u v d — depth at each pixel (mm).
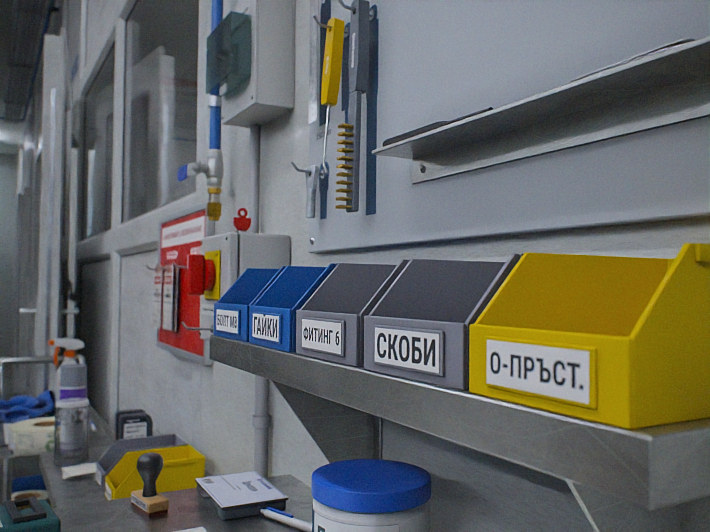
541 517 521
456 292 474
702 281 280
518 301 358
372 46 744
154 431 1635
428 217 643
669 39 419
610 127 455
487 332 331
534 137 518
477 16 585
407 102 679
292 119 967
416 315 455
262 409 993
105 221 3074
